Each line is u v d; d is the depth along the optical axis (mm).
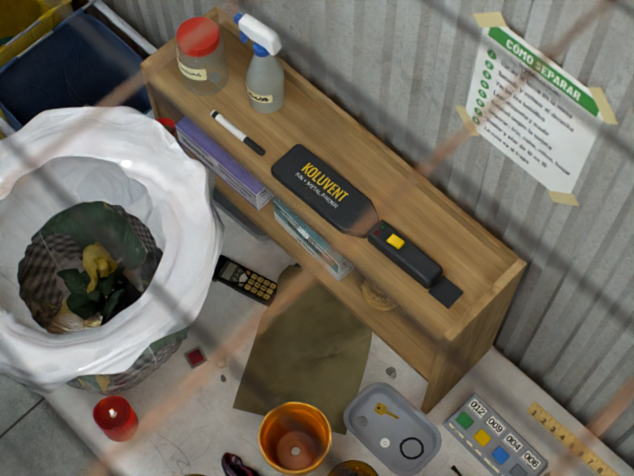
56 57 2493
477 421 2003
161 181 1804
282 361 2103
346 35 1718
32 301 2078
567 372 1985
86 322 2145
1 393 2838
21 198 1899
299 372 2092
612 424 1989
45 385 1600
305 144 1851
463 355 1868
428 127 1723
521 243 1776
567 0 1237
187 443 2027
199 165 1811
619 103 1277
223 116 1879
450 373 1899
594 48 1251
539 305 1899
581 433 2029
